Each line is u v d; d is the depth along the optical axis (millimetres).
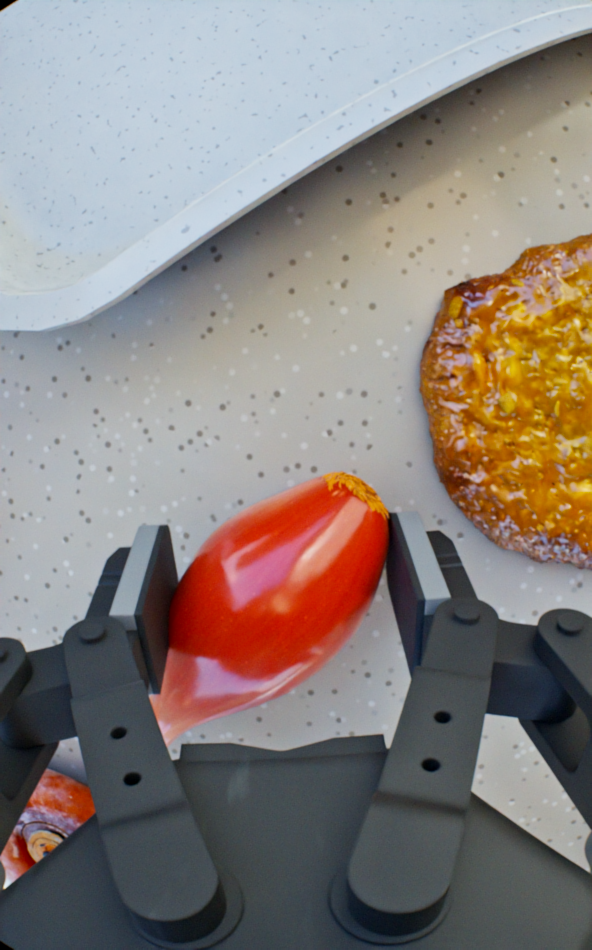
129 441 174
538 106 150
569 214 154
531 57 147
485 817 77
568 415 151
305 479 171
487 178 155
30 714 108
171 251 126
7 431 178
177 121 154
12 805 98
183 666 140
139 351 171
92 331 171
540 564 168
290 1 146
